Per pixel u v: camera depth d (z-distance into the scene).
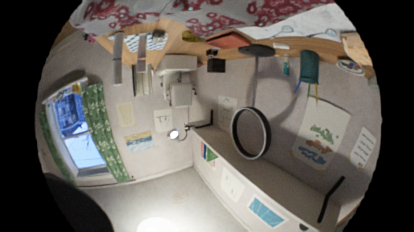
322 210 0.128
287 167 0.408
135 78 0.589
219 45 0.289
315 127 0.280
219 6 0.088
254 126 0.571
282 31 0.136
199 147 1.332
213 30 0.178
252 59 0.481
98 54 0.531
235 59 0.580
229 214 0.928
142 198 1.008
